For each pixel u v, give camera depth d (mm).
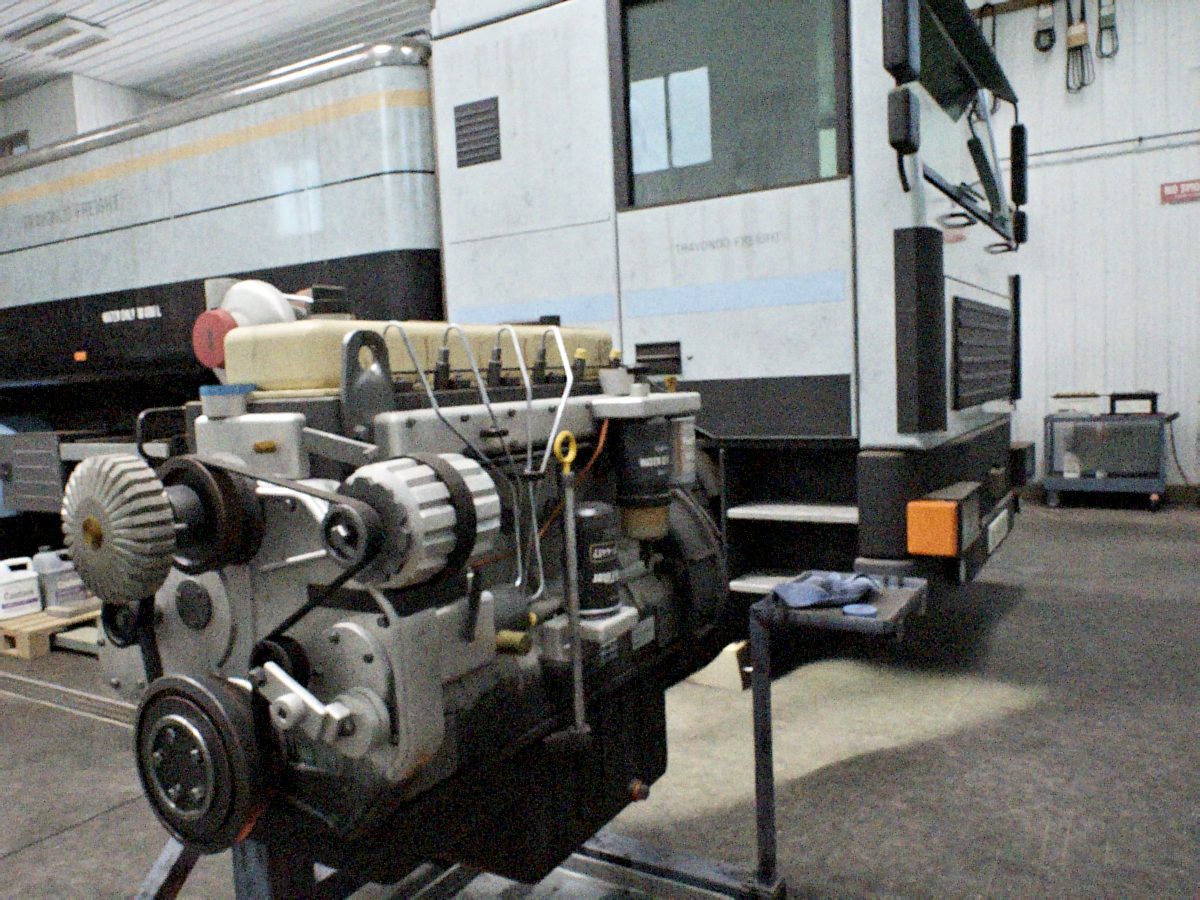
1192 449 7537
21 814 2840
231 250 4829
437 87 3955
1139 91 7490
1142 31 7440
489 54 3798
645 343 3536
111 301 5430
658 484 1562
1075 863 2298
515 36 3724
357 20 10974
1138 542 6093
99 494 1025
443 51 3920
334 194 4402
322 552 1092
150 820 2760
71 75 12307
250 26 11017
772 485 3653
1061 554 5837
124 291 5353
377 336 1193
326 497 1007
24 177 5786
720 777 2874
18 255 5909
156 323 5224
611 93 3532
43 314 5823
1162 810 2542
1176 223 7445
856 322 3131
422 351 1356
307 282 4556
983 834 2458
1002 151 8056
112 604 1253
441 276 4305
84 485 1042
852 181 3092
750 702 3506
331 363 1206
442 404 1317
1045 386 8044
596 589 1446
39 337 5873
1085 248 7797
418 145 4222
